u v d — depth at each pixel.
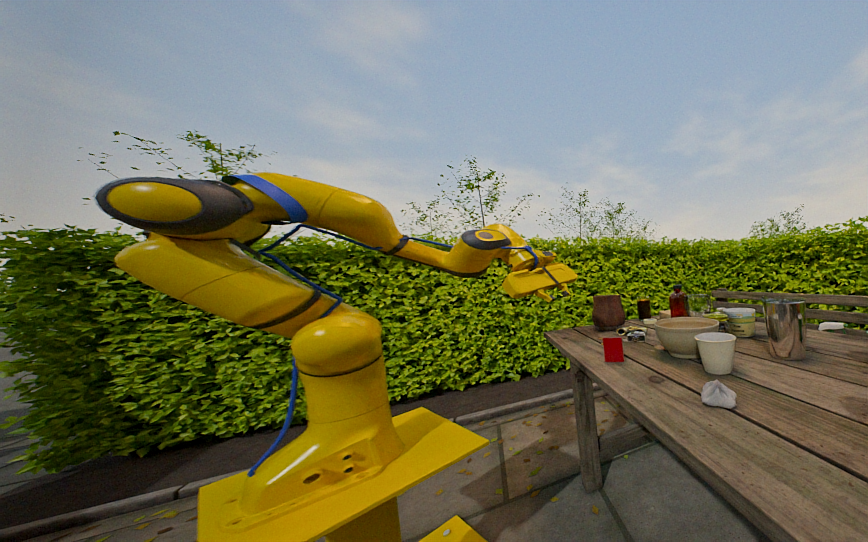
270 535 0.393
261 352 1.498
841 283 1.754
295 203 0.473
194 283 0.414
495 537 0.836
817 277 1.886
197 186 0.393
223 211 0.408
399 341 1.767
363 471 0.507
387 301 1.742
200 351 1.437
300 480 0.454
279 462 0.458
